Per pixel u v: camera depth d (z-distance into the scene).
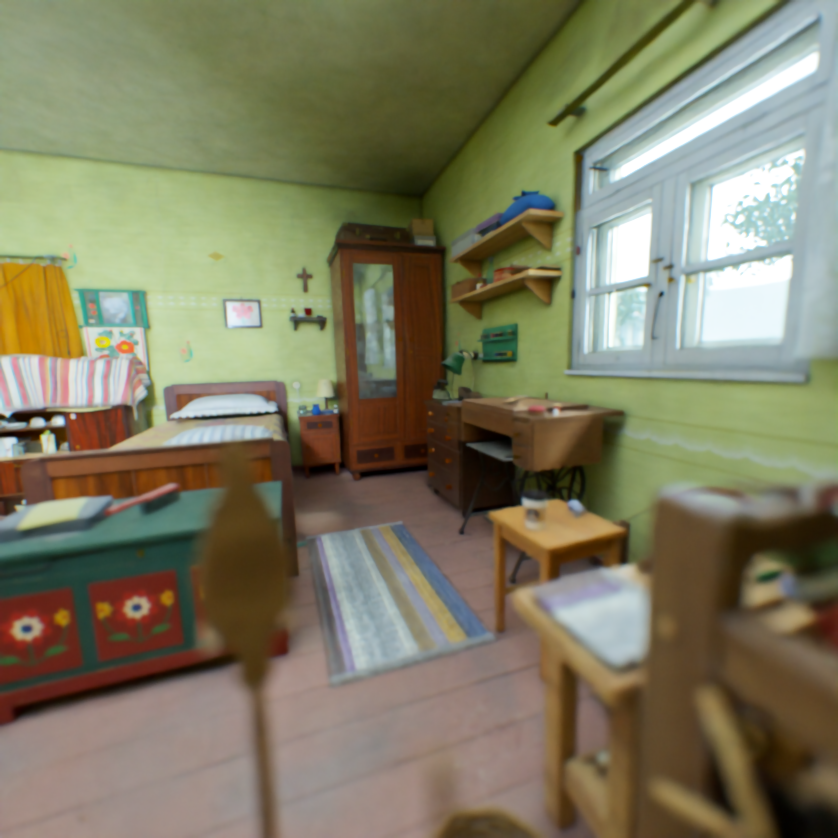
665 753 0.488
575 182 1.933
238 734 1.092
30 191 2.953
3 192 2.908
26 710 1.197
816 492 0.500
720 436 1.352
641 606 0.723
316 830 0.866
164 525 1.259
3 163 2.889
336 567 1.947
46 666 1.158
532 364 2.332
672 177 1.481
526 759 1.003
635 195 1.634
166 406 3.341
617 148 1.719
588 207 1.878
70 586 1.153
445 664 1.317
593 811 0.752
